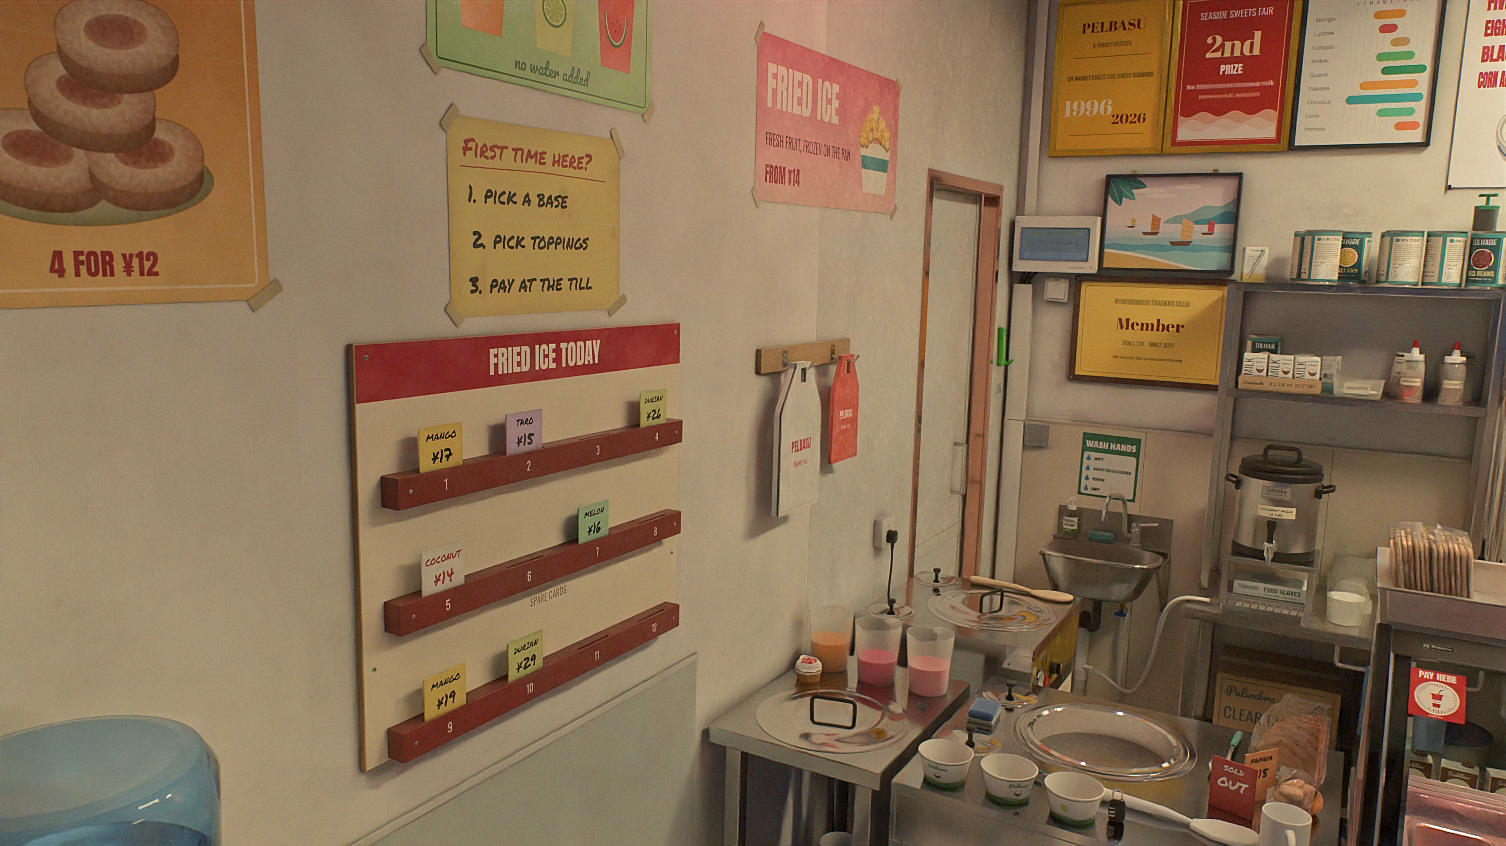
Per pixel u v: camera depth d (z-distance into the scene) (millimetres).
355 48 1423
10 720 1133
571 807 1996
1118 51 3799
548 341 1796
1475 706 3486
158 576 1258
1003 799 2099
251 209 1314
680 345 2164
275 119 1331
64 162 1123
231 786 1371
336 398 1452
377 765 1563
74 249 1140
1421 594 1997
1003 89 3776
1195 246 3740
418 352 1553
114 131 1163
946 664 2557
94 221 1155
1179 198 3747
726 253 2282
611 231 1932
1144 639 3996
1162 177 3767
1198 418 3817
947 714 2523
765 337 2466
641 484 2073
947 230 3629
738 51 2244
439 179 1571
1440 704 1886
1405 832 2212
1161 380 3857
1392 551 2046
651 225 2038
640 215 2005
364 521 1498
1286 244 3612
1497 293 3089
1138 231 3829
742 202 2318
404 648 1586
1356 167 3483
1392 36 3385
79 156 1135
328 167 1405
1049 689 2669
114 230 1174
